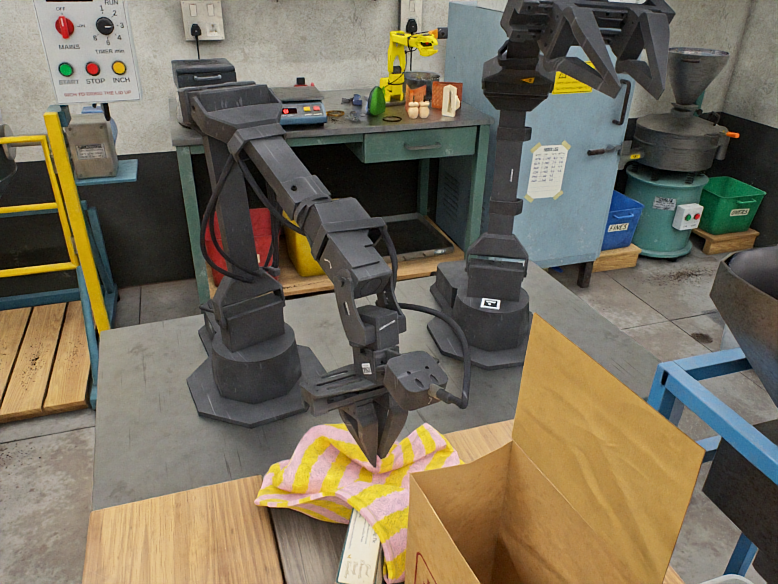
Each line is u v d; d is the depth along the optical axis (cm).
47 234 256.4
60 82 150.2
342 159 280.8
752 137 318.5
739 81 321.2
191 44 239.5
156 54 237.4
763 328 68.7
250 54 247.8
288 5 243.6
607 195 254.0
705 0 299.7
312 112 207.0
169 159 257.3
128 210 262.0
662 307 268.7
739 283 71.1
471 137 224.9
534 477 47.7
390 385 56.8
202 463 81.7
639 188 300.0
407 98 225.5
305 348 103.7
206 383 95.1
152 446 84.3
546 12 51.1
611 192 259.2
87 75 151.2
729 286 72.7
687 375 82.6
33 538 160.1
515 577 53.7
